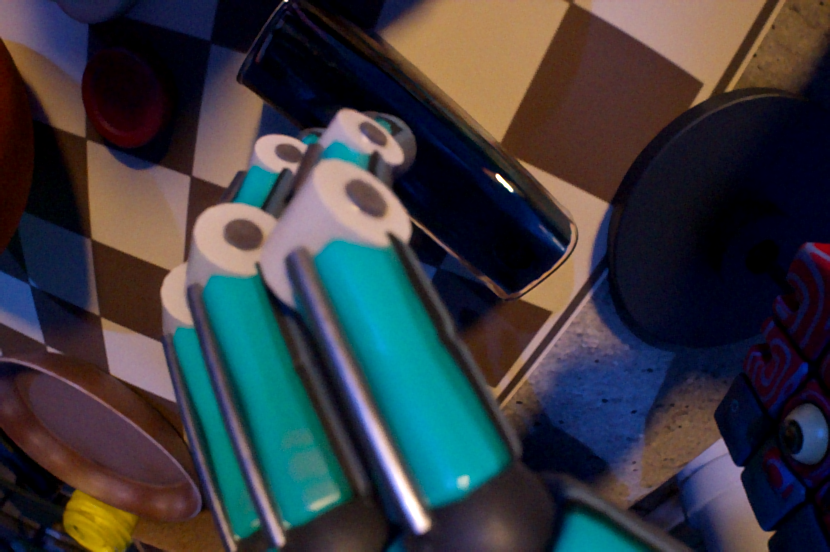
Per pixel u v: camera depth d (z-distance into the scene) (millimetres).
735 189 125
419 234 158
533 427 219
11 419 251
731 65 111
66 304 198
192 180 152
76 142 144
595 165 137
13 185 109
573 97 125
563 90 124
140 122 130
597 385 197
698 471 402
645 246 141
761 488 83
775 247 126
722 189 125
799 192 121
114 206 161
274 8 116
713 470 386
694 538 1432
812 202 123
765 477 83
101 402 198
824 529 64
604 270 160
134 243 171
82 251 176
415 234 159
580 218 149
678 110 122
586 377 195
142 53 118
